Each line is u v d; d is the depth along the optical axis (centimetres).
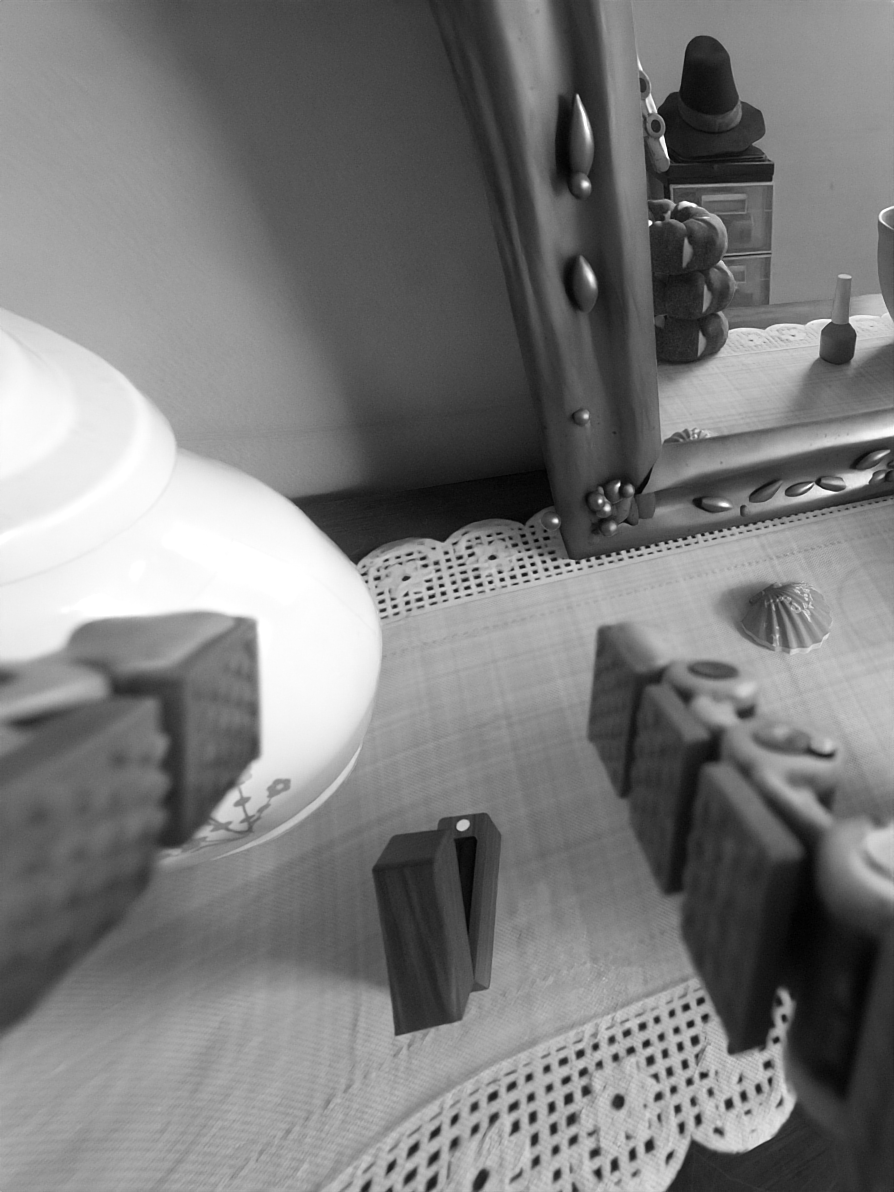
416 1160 24.7
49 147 30.0
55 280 32.4
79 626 8.6
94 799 6.3
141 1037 26.2
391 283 35.2
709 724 8.4
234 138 30.2
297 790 24.7
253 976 27.0
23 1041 26.3
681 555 42.0
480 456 45.1
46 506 17.2
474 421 43.0
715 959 6.8
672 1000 28.1
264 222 32.0
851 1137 5.5
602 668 11.4
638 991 28.1
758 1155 25.8
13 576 17.1
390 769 32.0
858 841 6.2
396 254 34.3
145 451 18.8
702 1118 26.0
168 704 7.8
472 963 25.6
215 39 28.6
